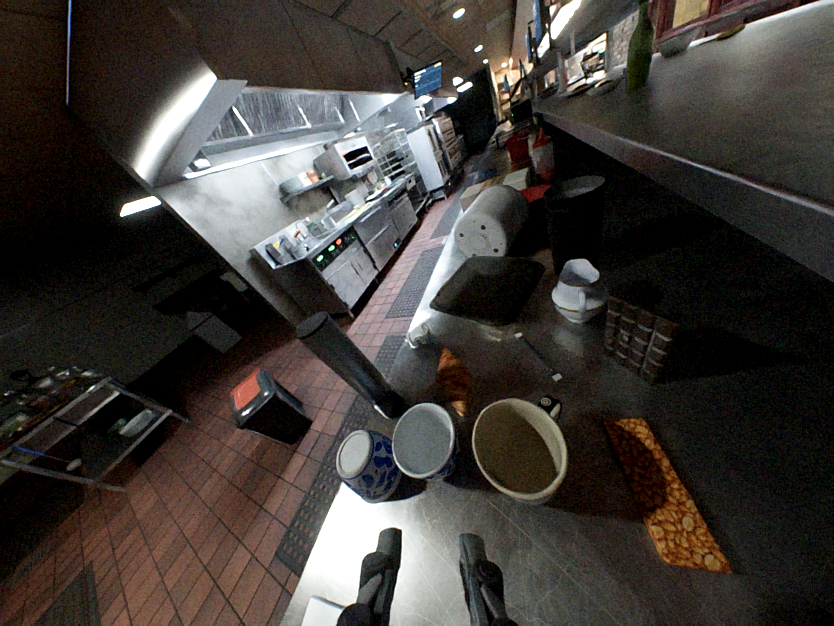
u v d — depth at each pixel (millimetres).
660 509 191
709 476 201
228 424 2062
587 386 305
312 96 2795
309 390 1957
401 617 214
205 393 2774
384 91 2689
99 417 2677
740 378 243
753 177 177
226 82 1119
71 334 3695
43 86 1281
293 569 986
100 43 1107
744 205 184
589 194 356
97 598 1252
